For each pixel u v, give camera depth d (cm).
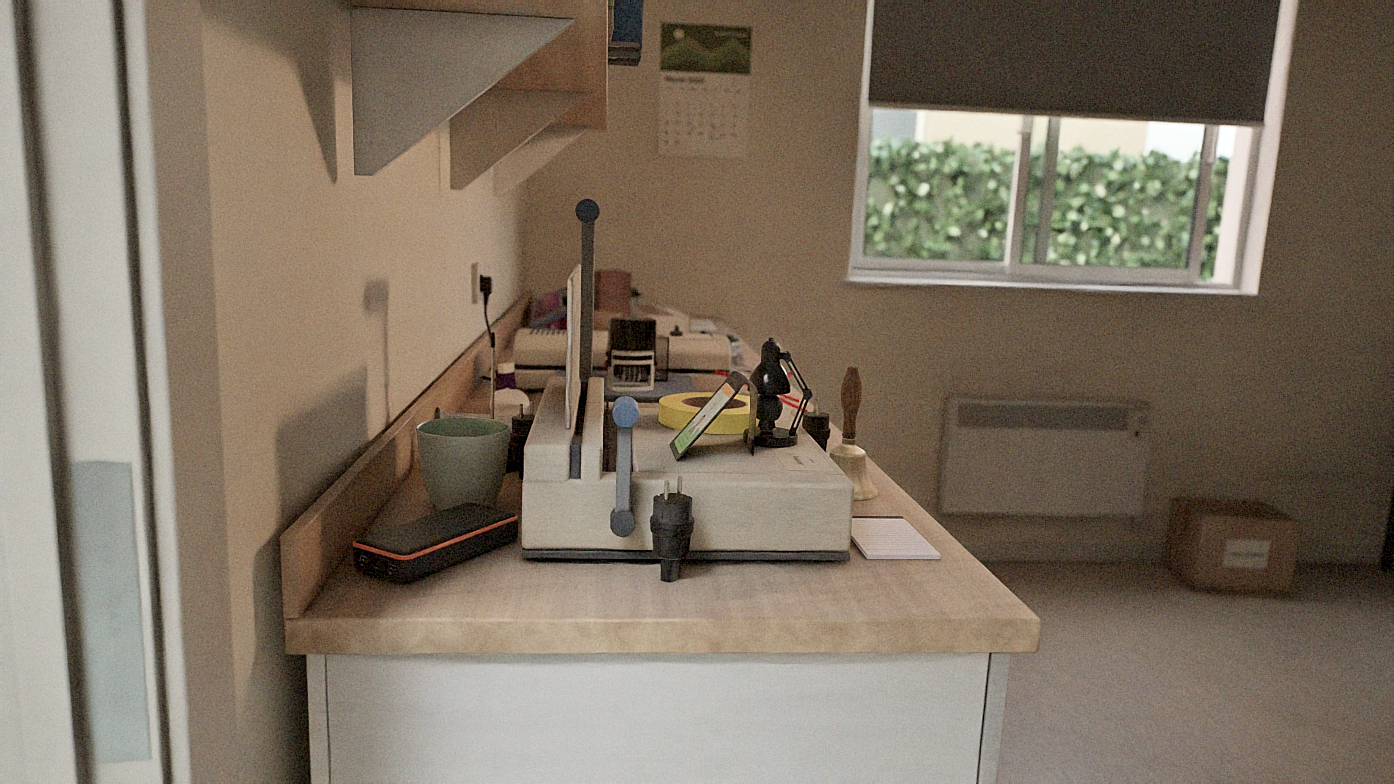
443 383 145.9
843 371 340.2
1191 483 359.8
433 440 103.1
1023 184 344.1
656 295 329.5
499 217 242.1
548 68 129.0
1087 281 352.3
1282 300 349.6
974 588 90.5
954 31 326.3
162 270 55.3
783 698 84.2
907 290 336.8
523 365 177.1
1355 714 252.3
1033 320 342.8
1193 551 338.8
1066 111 334.5
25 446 54.3
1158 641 292.8
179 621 59.0
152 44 53.4
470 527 92.6
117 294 54.3
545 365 177.4
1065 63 331.5
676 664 82.8
